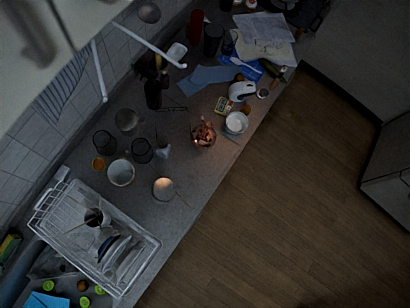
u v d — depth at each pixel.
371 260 1.789
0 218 0.842
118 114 0.919
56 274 1.085
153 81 0.876
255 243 1.800
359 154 1.958
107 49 0.807
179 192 0.989
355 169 1.931
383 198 1.712
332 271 1.769
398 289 1.743
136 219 0.965
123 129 0.927
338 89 2.035
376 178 1.693
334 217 1.849
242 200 1.858
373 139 1.991
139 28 0.879
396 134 1.693
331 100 2.048
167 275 1.745
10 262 0.890
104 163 1.002
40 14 0.179
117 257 0.902
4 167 0.717
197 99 1.067
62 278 1.106
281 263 1.776
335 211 1.859
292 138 1.964
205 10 1.169
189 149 1.023
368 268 1.776
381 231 1.835
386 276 1.764
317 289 1.742
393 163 1.557
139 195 0.983
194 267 1.760
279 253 1.790
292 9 1.200
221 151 1.025
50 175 0.967
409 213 1.607
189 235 1.801
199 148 0.982
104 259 0.772
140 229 0.954
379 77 1.651
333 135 1.982
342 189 1.894
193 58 1.108
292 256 1.787
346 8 1.399
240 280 1.748
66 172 0.963
